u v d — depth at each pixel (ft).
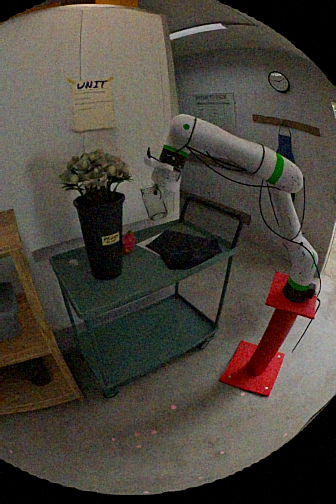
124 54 3.011
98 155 2.539
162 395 3.841
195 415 3.273
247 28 3.105
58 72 2.692
